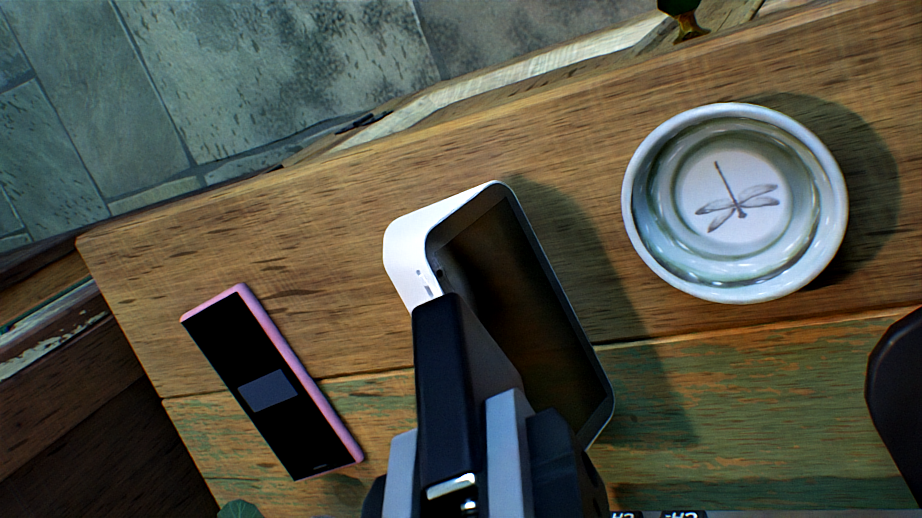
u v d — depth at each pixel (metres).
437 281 0.389
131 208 1.391
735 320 0.418
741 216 0.384
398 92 1.075
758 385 0.428
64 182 1.435
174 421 0.662
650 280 0.428
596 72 0.409
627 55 0.544
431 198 0.464
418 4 1.011
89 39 1.265
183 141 1.276
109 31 1.240
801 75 0.355
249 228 0.534
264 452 0.630
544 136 0.418
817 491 0.441
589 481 0.124
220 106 1.212
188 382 0.632
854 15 0.337
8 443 0.617
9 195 1.517
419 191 0.465
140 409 0.722
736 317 0.417
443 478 0.123
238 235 0.541
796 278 0.372
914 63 0.335
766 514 0.385
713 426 0.451
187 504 0.745
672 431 0.463
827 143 0.363
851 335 0.396
